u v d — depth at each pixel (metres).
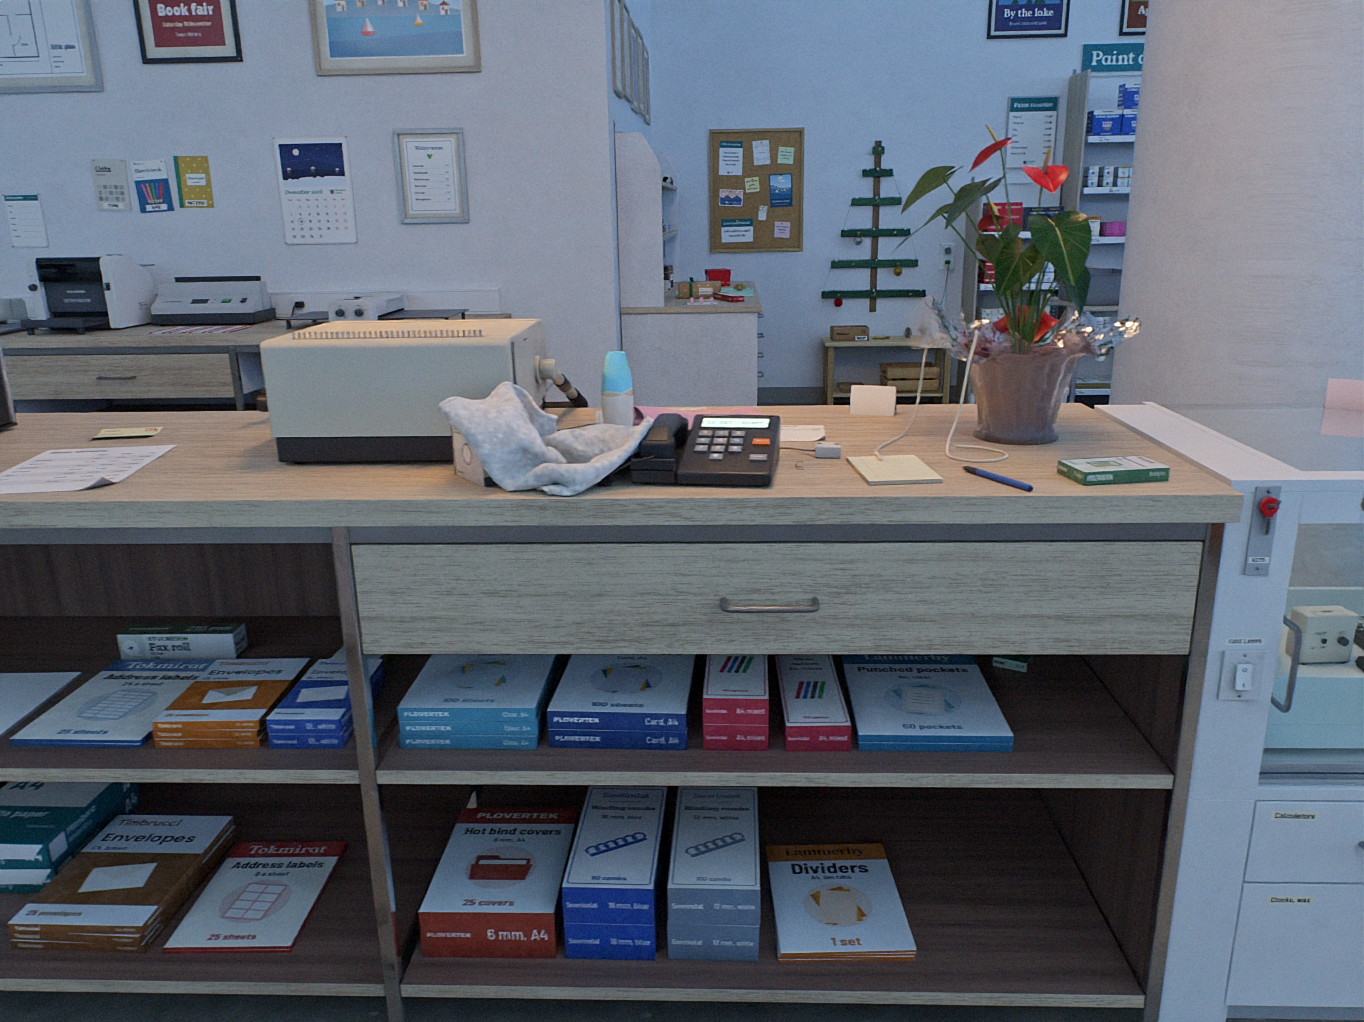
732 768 1.564
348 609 1.499
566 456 1.544
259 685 1.756
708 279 5.771
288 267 4.501
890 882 1.886
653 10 6.624
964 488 1.439
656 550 1.457
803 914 1.805
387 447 1.617
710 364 4.747
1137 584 1.443
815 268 7.035
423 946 1.740
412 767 1.582
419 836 2.085
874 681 1.776
